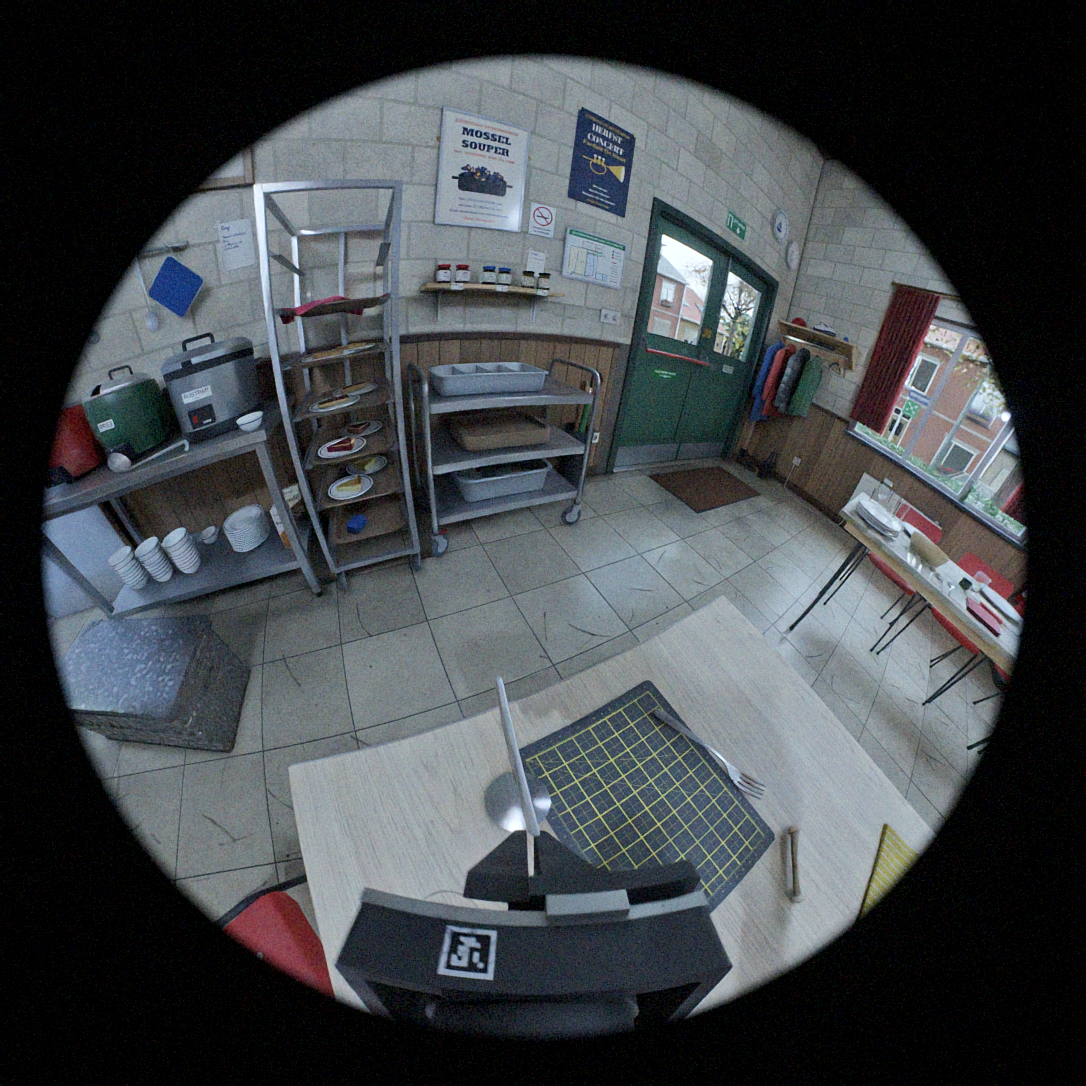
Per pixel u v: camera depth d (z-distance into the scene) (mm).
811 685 1147
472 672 1176
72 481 504
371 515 1454
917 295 1091
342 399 1018
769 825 243
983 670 1046
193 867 381
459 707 1060
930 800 570
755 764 312
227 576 1036
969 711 837
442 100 569
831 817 230
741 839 235
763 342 2402
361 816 243
